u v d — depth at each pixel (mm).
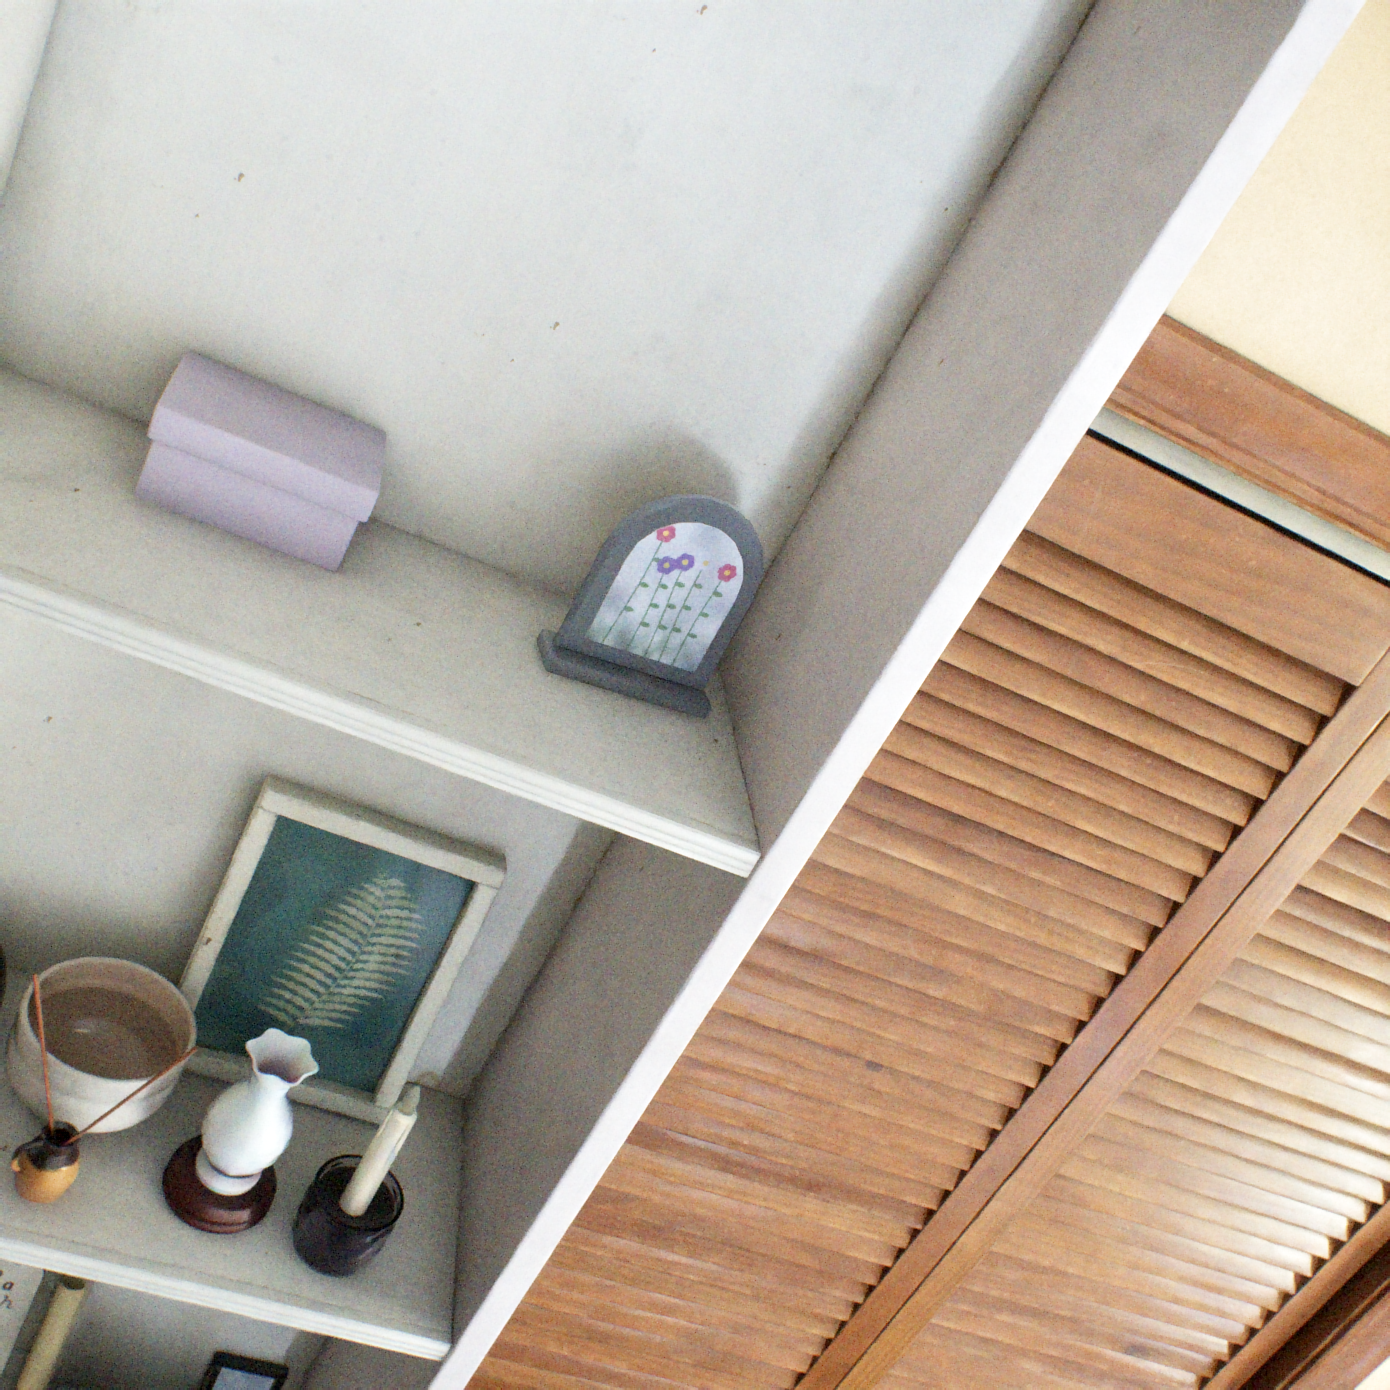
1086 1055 1421
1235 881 1330
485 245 958
